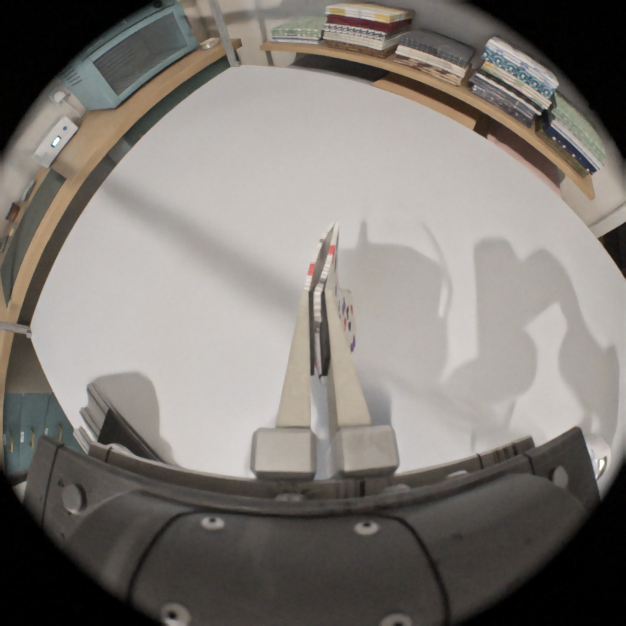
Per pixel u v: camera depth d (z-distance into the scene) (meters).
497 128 0.498
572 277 0.300
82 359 0.346
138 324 0.347
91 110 0.484
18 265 0.344
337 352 0.072
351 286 0.331
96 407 0.325
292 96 0.427
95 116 0.452
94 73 0.260
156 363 0.332
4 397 0.338
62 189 0.371
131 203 0.403
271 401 0.310
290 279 0.339
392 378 0.304
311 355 0.074
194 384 0.321
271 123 0.409
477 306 0.311
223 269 0.350
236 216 0.367
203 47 0.445
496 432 0.272
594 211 0.467
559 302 0.296
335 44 0.425
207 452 0.301
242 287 0.342
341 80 0.433
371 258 0.336
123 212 0.400
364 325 0.320
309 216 0.356
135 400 0.323
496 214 0.336
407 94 0.495
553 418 0.259
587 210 0.497
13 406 0.380
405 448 0.283
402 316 0.318
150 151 0.434
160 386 0.324
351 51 0.431
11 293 0.333
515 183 0.346
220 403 0.314
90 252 0.392
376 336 0.316
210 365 0.325
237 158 0.394
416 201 0.349
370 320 0.320
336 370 0.067
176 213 0.381
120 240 0.386
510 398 0.279
